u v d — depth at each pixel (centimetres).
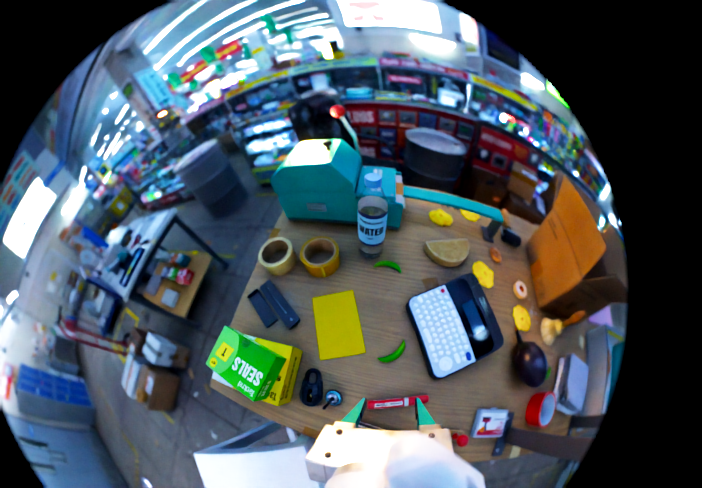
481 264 36.1
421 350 34.3
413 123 94.4
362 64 112.8
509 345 26.9
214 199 190.1
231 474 29.0
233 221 206.9
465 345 28.5
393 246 45.7
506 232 33.5
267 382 29.9
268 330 45.2
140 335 123.4
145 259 95.6
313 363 39.4
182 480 96.4
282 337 43.6
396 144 119.7
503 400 22.7
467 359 27.5
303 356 40.6
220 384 42.4
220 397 125.5
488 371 27.1
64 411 90.4
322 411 34.6
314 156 37.7
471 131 72.2
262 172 197.5
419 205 49.0
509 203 79.6
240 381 29.5
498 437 19.0
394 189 38.6
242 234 191.3
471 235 40.4
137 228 125.3
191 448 110.5
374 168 43.7
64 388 119.7
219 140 284.8
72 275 158.6
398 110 89.4
